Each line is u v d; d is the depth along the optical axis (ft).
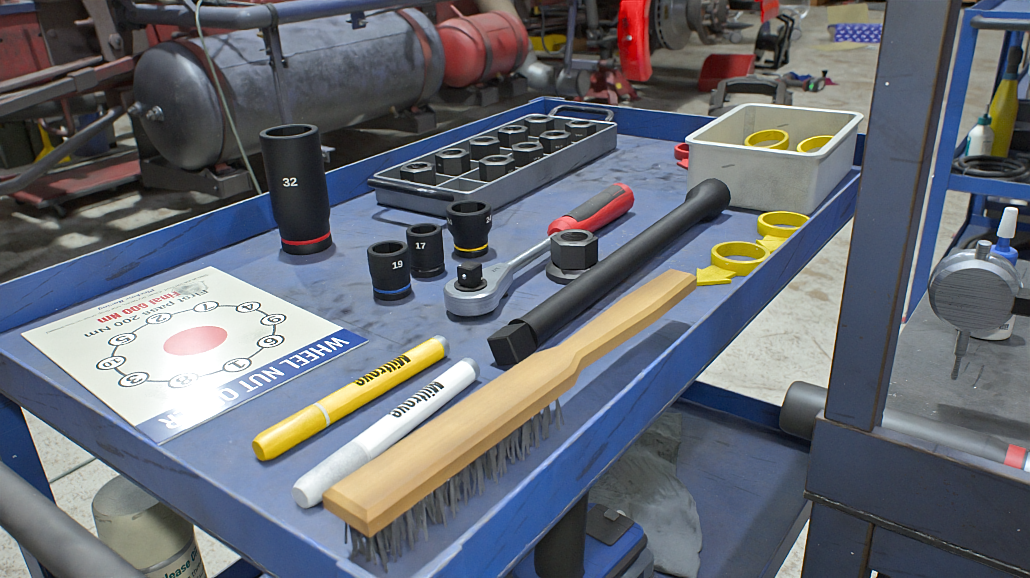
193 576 2.012
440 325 1.813
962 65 5.634
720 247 2.076
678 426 3.378
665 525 2.803
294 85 8.584
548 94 17.596
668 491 2.923
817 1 30.233
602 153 2.997
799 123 2.753
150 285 2.092
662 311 1.612
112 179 11.847
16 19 7.812
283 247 2.256
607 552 2.357
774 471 3.103
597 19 14.928
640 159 2.945
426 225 2.075
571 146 2.795
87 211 11.564
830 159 2.375
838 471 1.665
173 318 1.892
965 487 1.511
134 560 1.888
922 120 1.322
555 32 16.607
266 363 1.677
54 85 7.749
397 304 1.922
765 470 3.111
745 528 2.827
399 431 1.395
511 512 1.103
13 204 12.035
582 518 2.182
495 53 11.125
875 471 1.613
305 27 9.030
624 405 1.328
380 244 1.957
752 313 1.776
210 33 9.499
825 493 1.704
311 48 8.830
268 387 1.589
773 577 2.608
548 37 22.884
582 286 1.801
